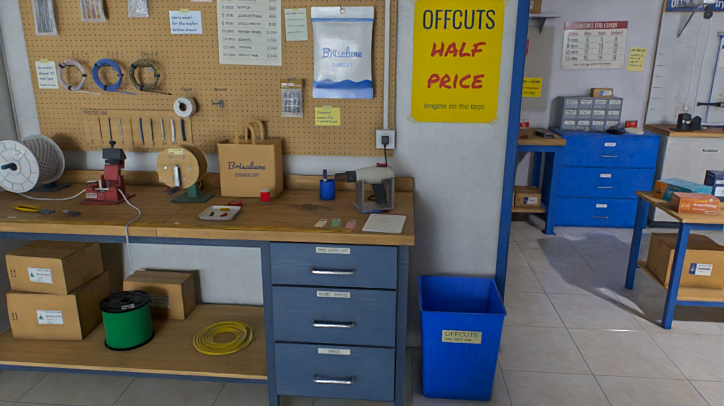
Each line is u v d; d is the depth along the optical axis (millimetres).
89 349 2323
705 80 4659
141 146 2541
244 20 2337
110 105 2503
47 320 2370
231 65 2399
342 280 1966
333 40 2266
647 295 3350
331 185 2318
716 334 2883
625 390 2397
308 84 2392
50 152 2376
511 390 2394
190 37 2380
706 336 2863
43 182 2467
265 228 1945
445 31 2292
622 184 4546
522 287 3457
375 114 2404
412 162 2472
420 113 2403
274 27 2334
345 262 1944
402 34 2314
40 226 2001
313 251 1943
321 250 1938
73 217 2072
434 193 2505
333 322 2019
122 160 2382
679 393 2377
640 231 3320
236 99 2441
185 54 2403
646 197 3152
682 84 4686
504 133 2397
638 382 2456
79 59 2454
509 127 2377
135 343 2333
